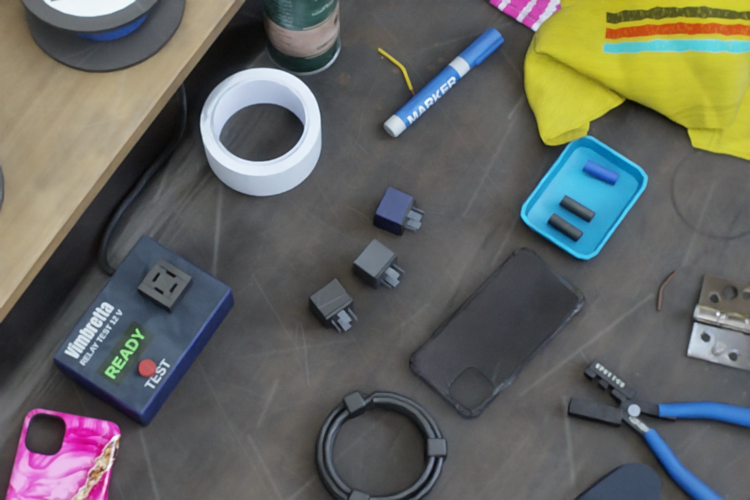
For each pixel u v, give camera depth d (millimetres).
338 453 1442
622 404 1446
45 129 1065
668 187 1527
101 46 1081
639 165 1534
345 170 1533
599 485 1417
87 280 1497
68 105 1071
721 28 1484
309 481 1434
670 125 1548
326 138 1544
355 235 1511
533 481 1433
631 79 1516
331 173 1532
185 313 1441
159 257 1458
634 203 1521
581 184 1525
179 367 1434
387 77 1565
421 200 1523
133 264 1456
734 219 1516
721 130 1543
